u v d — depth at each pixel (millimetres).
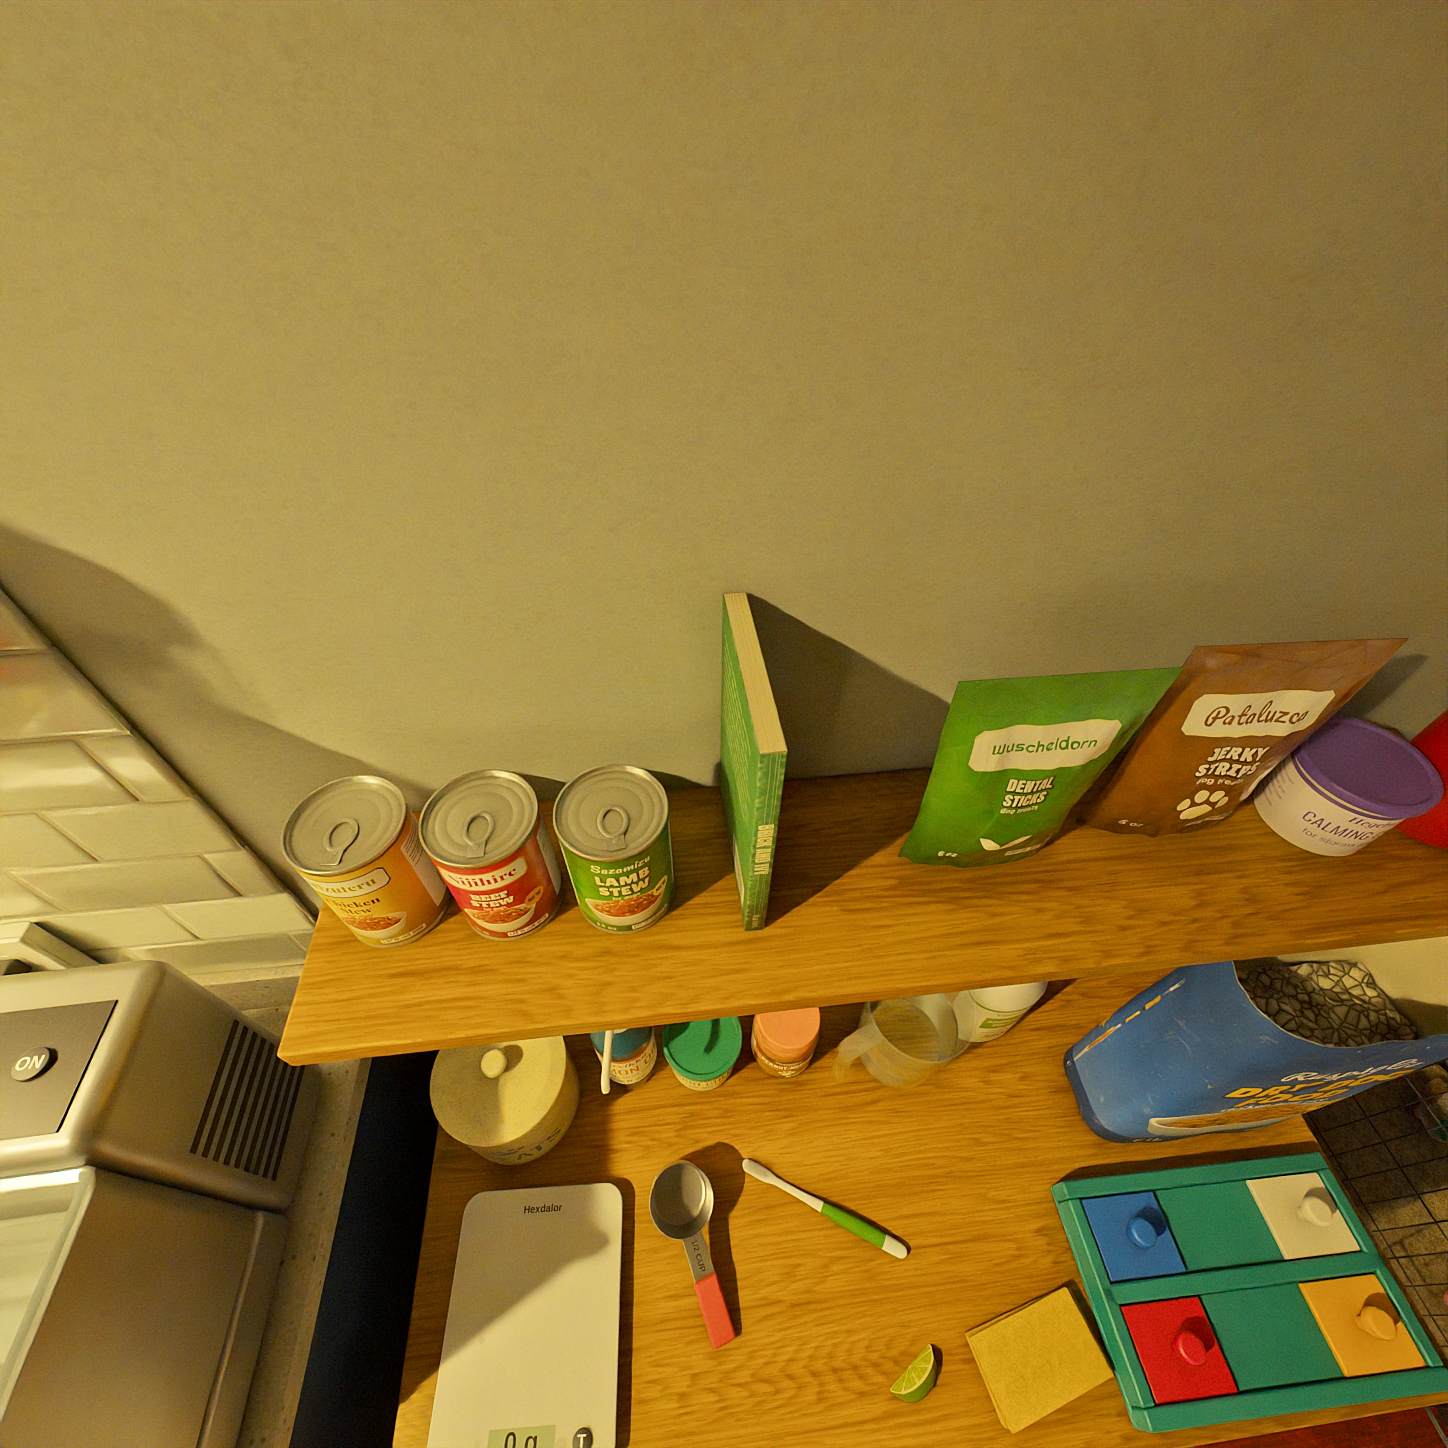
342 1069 751
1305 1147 796
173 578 392
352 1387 689
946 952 498
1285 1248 704
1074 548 448
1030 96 275
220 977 738
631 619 451
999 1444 634
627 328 321
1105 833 567
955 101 273
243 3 233
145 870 585
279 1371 590
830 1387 658
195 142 258
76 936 652
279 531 378
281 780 531
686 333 326
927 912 518
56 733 458
